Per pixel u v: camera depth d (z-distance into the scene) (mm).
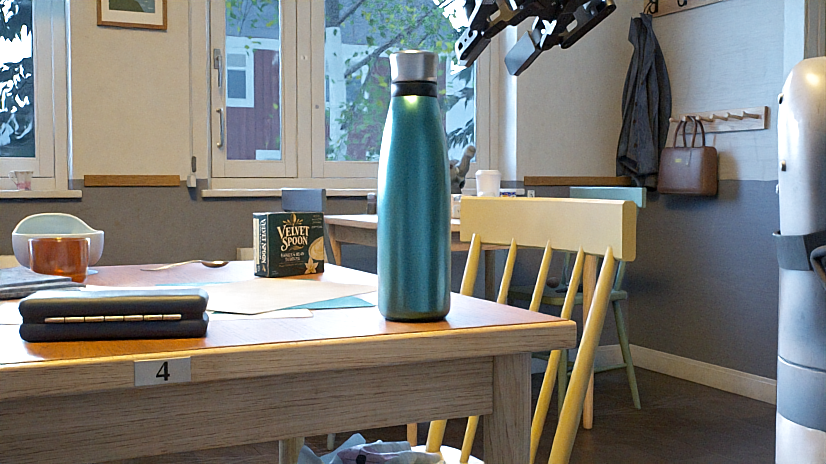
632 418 3466
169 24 3507
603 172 4408
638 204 3607
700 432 3273
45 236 1291
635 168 4274
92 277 1301
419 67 884
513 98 4203
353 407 851
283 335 814
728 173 3899
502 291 1426
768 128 3699
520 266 4231
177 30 3521
